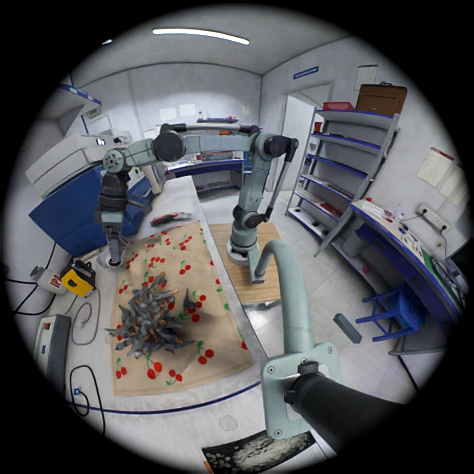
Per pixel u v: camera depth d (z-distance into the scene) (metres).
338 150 0.842
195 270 0.213
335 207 1.174
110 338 0.097
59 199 0.094
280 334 0.660
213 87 1.003
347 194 0.810
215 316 0.154
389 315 0.349
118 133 0.758
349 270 0.998
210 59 0.570
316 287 0.906
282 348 0.587
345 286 0.871
